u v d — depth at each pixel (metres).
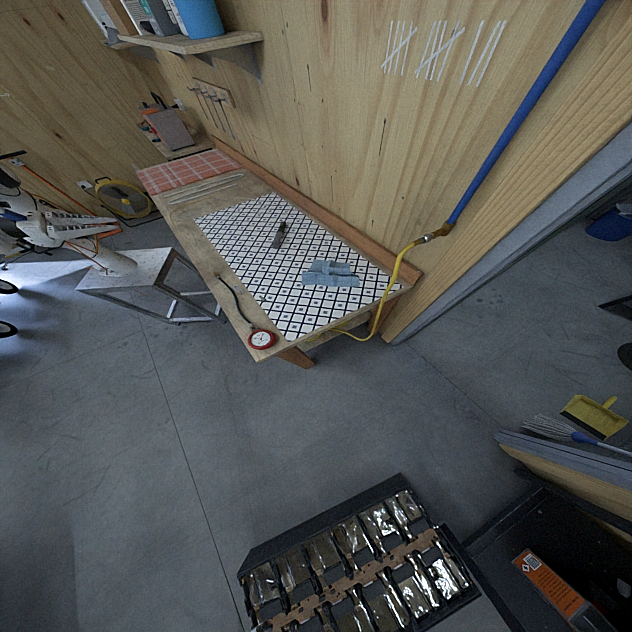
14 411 1.569
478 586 0.960
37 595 1.057
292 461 1.268
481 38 0.314
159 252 1.269
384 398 1.412
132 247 2.522
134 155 2.462
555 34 0.266
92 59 1.830
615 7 0.229
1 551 1.157
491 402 1.349
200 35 0.644
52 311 2.075
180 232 1.162
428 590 0.885
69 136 2.125
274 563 0.960
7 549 1.159
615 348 1.463
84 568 1.095
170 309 1.800
